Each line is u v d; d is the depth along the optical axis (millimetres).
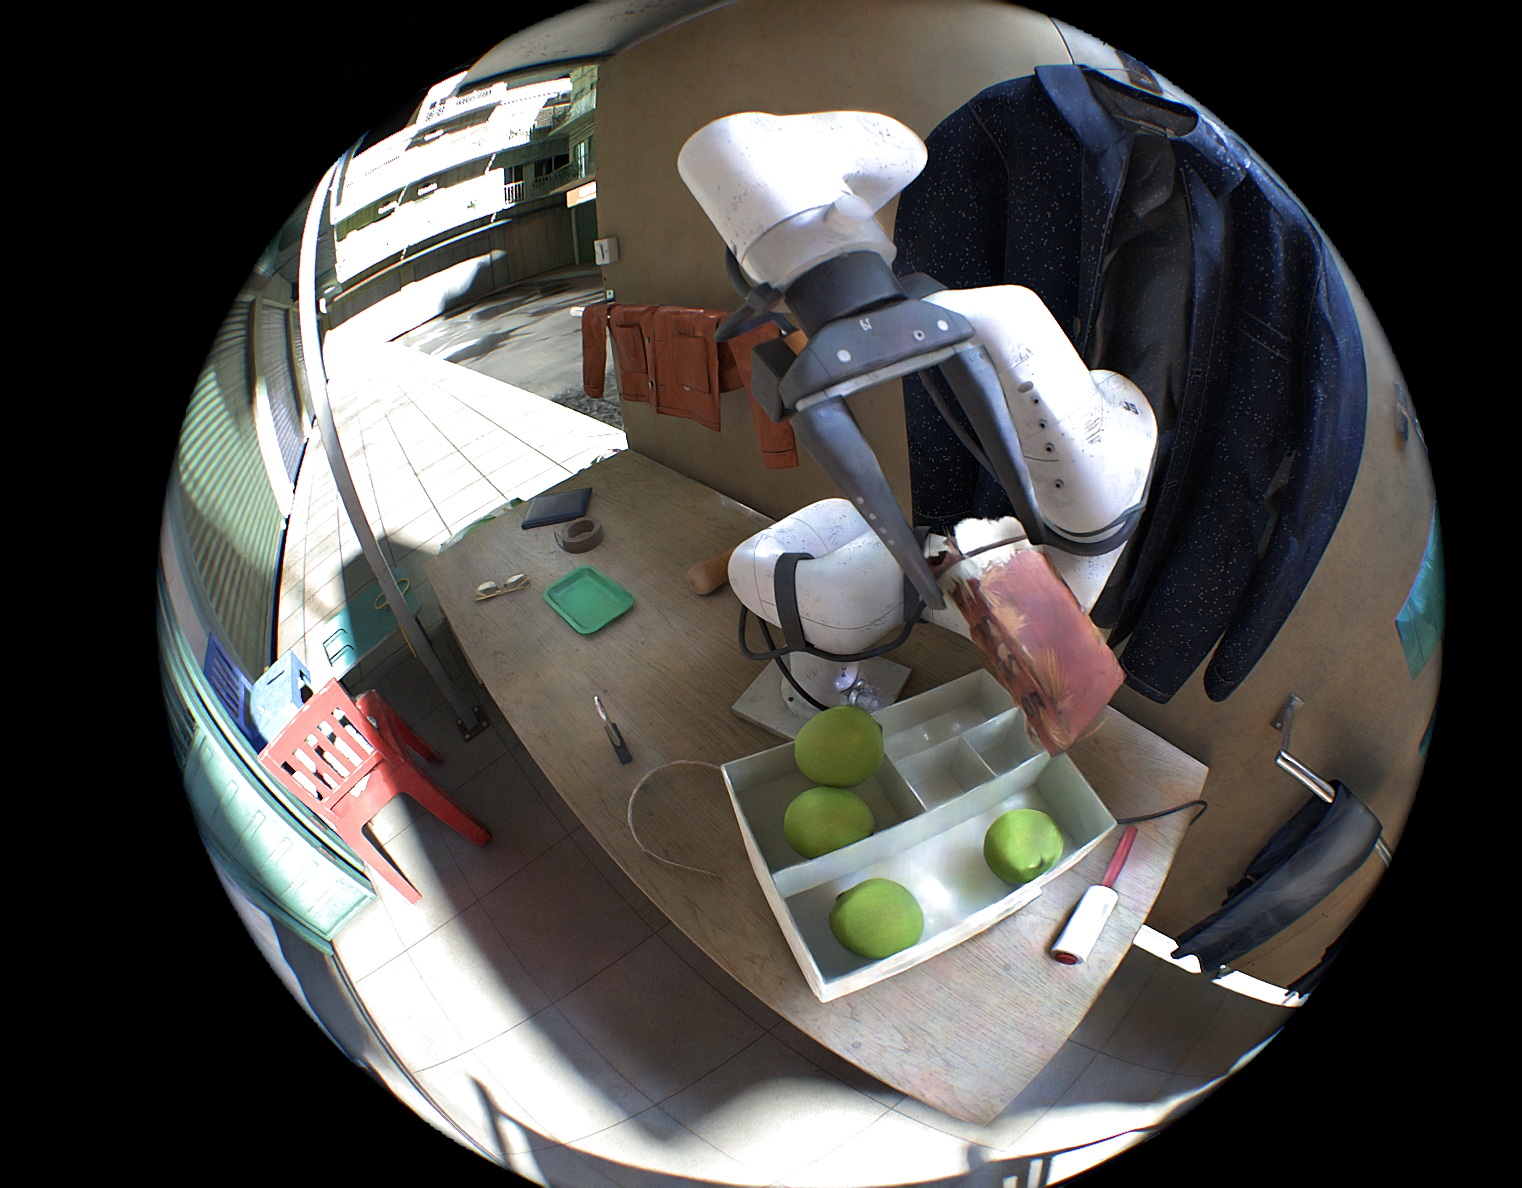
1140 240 345
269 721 1066
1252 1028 515
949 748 465
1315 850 389
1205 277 279
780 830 455
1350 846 313
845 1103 802
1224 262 261
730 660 906
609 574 1078
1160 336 398
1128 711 786
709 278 927
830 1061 909
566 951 1113
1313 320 204
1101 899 517
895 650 913
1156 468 489
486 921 1136
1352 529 343
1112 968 473
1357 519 330
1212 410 393
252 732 1008
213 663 846
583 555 1129
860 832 395
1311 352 227
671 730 805
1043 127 298
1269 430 325
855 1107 790
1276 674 529
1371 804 350
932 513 700
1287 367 274
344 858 1050
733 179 206
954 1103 365
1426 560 156
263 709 1088
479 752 1584
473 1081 664
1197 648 502
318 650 1391
